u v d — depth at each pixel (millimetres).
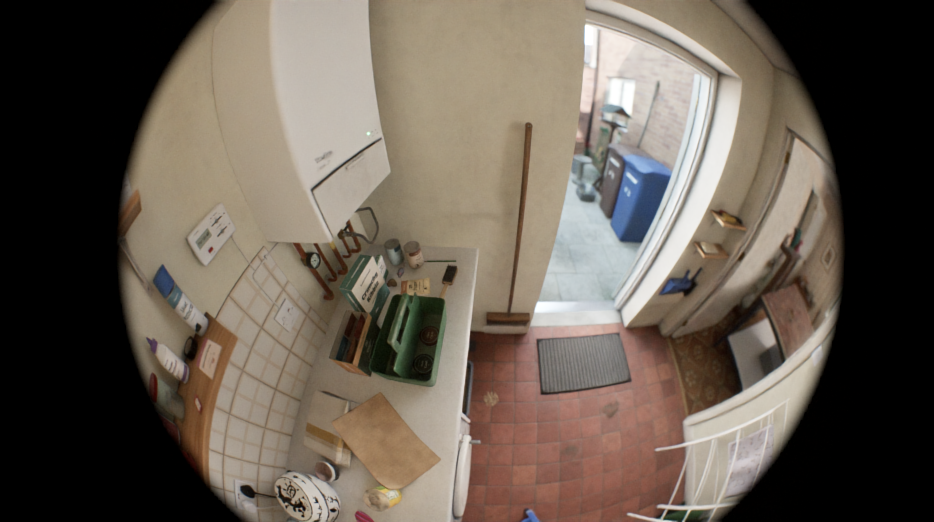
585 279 2080
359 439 435
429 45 515
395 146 775
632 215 2184
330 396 517
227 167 285
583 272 2150
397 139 755
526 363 1500
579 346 1560
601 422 1084
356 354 565
